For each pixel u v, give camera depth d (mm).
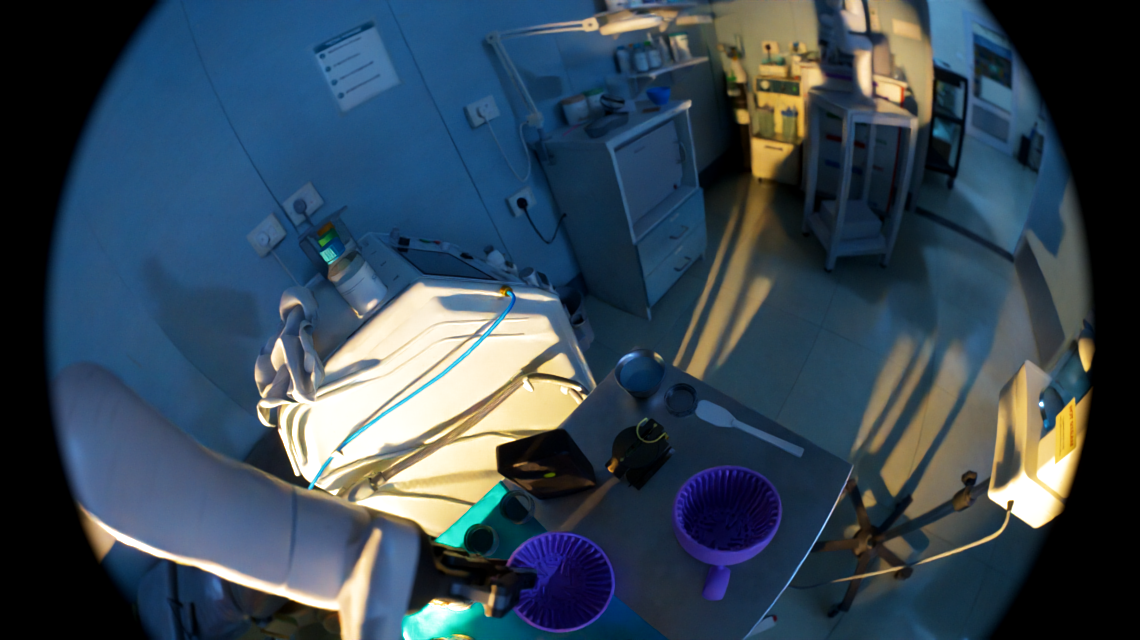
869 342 1078
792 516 256
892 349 1007
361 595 102
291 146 680
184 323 585
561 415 743
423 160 997
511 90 1080
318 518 126
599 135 989
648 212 1373
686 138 1265
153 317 485
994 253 936
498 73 1013
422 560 162
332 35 585
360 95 752
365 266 412
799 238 1619
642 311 1543
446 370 446
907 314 1064
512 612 270
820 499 254
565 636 241
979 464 516
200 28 245
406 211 1035
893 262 1271
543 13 980
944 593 330
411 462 470
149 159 326
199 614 288
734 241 1761
